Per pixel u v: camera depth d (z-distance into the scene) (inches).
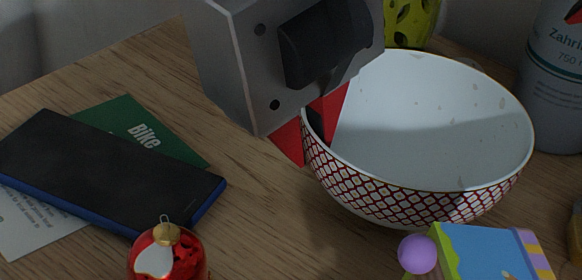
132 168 19.10
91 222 17.91
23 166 18.77
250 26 13.61
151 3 38.30
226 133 21.31
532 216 19.77
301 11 14.29
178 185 18.76
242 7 13.26
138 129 21.00
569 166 21.63
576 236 18.48
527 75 21.35
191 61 24.08
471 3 26.53
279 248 17.99
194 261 14.77
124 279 15.30
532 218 19.71
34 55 47.88
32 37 47.07
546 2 20.22
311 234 18.47
